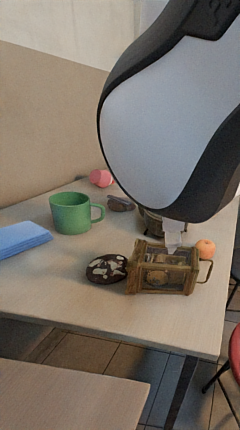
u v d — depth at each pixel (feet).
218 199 0.357
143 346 3.321
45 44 1.856
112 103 0.319
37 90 1.882
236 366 2.125
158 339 1.242
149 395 2.849
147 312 1.364
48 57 1.905
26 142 1.904
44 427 0.865
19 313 1.178
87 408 0.935
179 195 0.344
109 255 1.601
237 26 0.212
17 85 1.728
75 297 1.323
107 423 0.913
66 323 1.196
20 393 0.926
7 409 0.880
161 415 2.720
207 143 0.285
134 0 2.787
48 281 1.367
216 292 1.663
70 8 1.995
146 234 2.008
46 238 1.610
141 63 0.276
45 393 0.943
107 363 3.021
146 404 2.769
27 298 1.250
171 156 0.304
